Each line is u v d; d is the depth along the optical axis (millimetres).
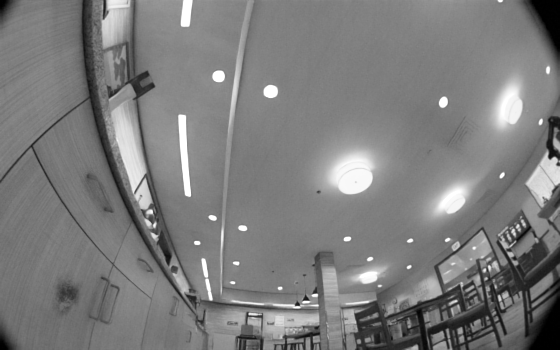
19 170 160
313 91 2142
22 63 114
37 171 205
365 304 7687
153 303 805
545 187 1702
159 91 1702
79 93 281
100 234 426
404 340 1139
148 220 1413
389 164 2785
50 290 207
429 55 1657
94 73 290
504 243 852
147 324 702
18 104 134
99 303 379
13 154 143
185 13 1233
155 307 827
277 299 6841
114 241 499
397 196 3260
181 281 4576
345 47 1776
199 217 3009
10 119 125
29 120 168
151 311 770
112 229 489
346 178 2720
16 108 132
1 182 120
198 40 1406
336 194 3238
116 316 456
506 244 862
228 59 1531
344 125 2408
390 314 1634
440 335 2863
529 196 2247
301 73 2010
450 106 2037
